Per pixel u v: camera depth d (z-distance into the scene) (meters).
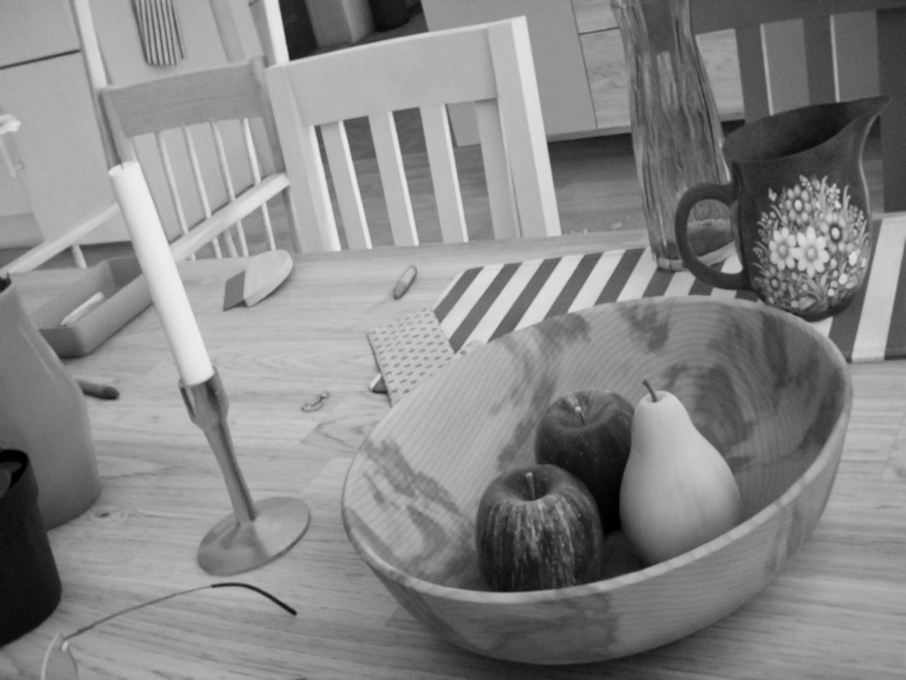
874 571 0.639
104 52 4.240
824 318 0.878
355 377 1.041
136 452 1.041
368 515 0.690
